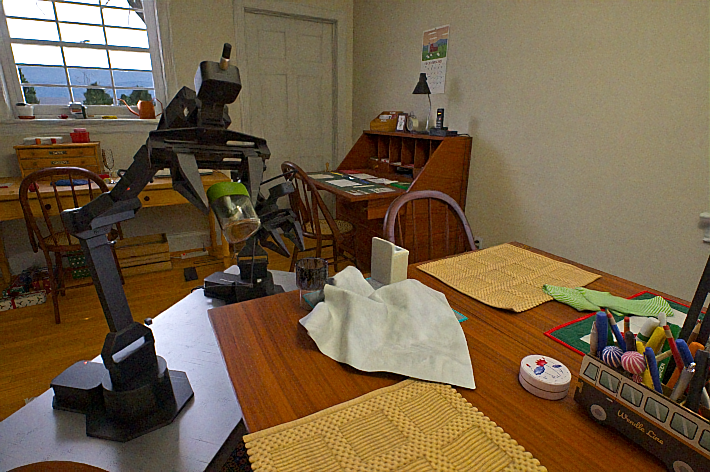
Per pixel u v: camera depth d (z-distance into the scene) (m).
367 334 0.769
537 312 0.924
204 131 0.473
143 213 3.095
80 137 2.593
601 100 1.724
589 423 0.589
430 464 0.513
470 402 0.631
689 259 1.515
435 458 0.521
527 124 2.076
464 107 2.461
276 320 0.874
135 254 2.788
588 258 1.880
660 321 0.578
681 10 1.425
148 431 0.738
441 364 0.701
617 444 0.551
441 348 0.772
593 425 0.585
